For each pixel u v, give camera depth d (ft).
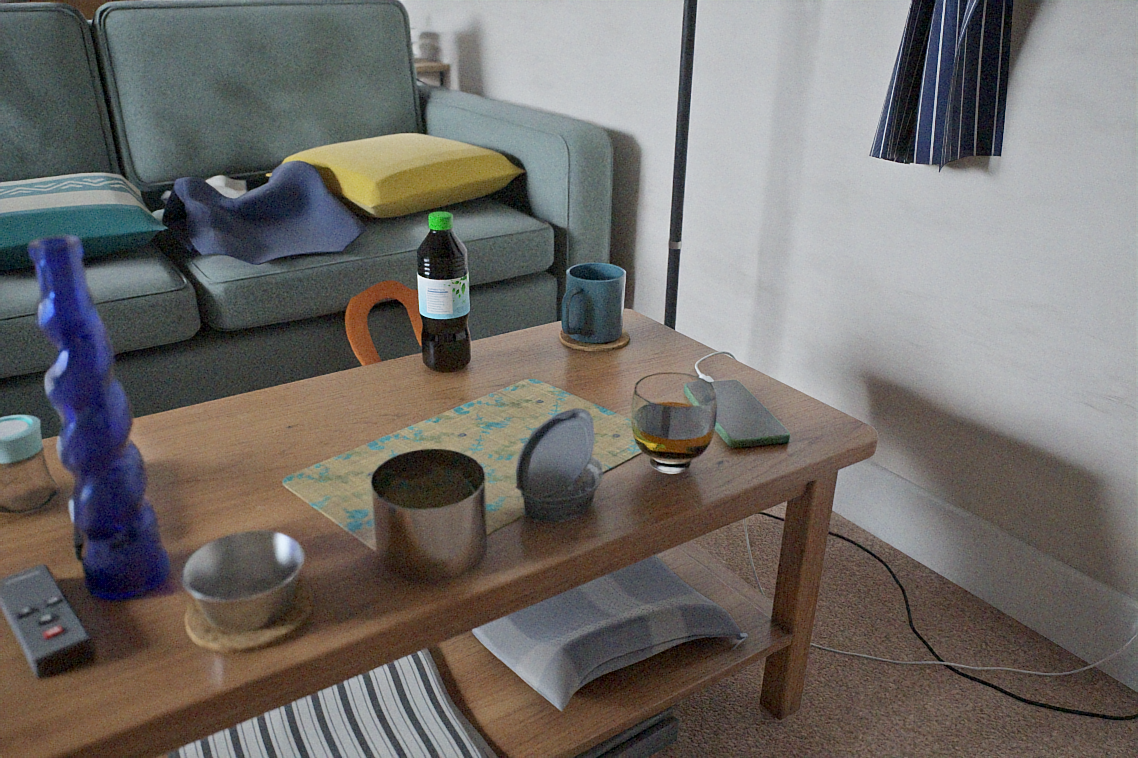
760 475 3.156
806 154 5.114
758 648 3.680
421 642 2.682
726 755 3.789
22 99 5.902
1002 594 4.624
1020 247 4.190
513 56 7.404
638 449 3.303
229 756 3.125
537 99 7.252
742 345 5.903
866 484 5.221
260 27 6.596
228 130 6.626
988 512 4.645
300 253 5.279
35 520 2.852
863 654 4.350
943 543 4.862
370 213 5.758
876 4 4.531
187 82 6.422
